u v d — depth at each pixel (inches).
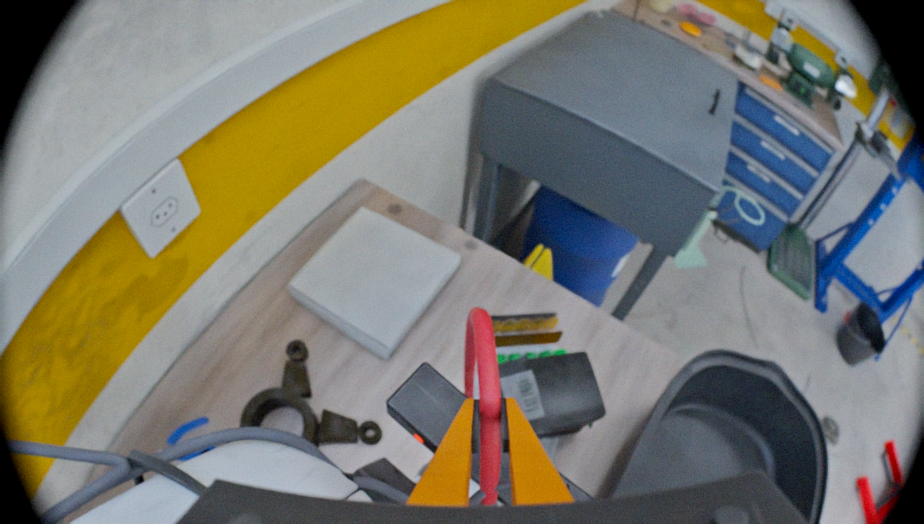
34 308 11.27
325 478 5.13
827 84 47.59
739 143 63.90
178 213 16.06
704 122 35.87
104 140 11.95
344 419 20.62
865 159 60.99
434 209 45.54
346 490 5.24
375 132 29.36
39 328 11.80
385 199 29.54
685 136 33.73
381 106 28.20
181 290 20.35
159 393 20.45
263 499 2.51
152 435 19.02
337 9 17.99
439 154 39.80
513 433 5.27
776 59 53.51
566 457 21.03
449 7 27.48
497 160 42.32
